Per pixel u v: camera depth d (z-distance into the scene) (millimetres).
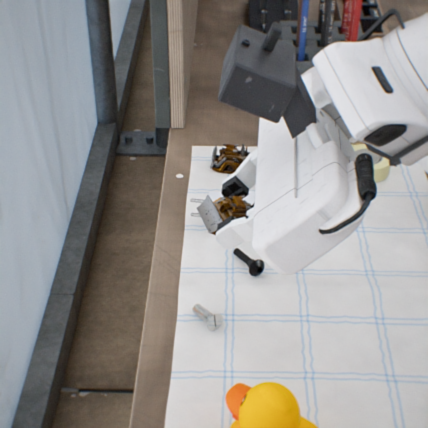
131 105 2903
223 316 753
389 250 833
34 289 1839
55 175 2028
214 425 654
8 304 1620
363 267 811
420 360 712
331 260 819
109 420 1772
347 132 629
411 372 701
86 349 1941
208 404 670
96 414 1785
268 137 646
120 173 2550
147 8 3538
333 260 819
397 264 815
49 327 1861
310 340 729
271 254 540
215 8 1343
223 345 724
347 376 695
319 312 757
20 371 1730
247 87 543
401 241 844
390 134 526
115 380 1863
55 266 2047
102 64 2475
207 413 663
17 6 1653
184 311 758
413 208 891
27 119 1746
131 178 2528
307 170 568
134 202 2425
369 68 522
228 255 825
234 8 1343
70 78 2194
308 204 529
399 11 1332
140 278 2147
